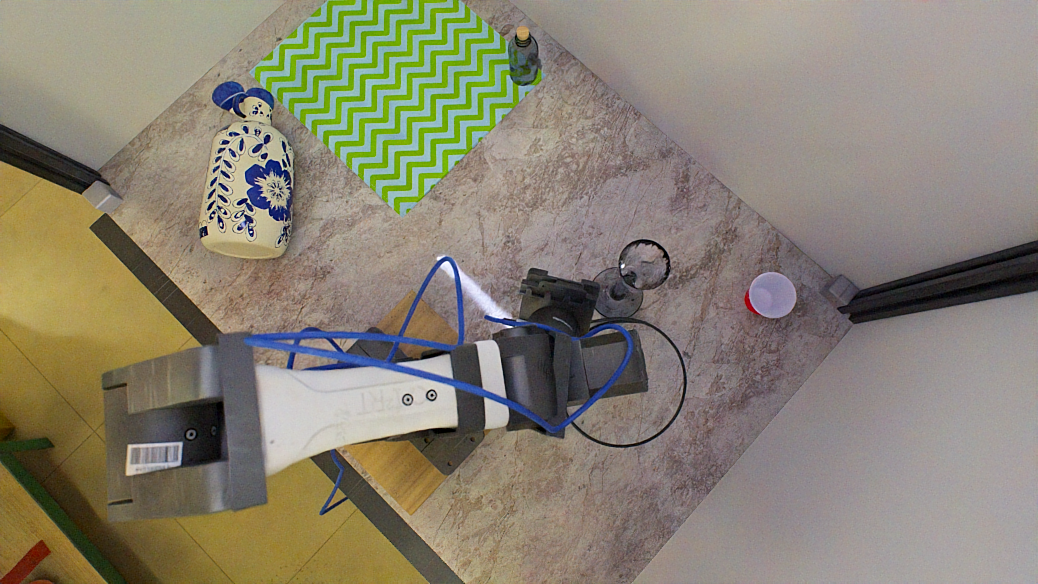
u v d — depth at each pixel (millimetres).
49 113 687
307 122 802
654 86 727
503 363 454
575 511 720
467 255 774
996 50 389
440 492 725
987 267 513
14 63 619
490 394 371
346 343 756
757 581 493
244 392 324
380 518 723
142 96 767
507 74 812
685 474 726
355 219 783
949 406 461
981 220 509
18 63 622
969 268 548
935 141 481
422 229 780
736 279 765
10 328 1475
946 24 400
